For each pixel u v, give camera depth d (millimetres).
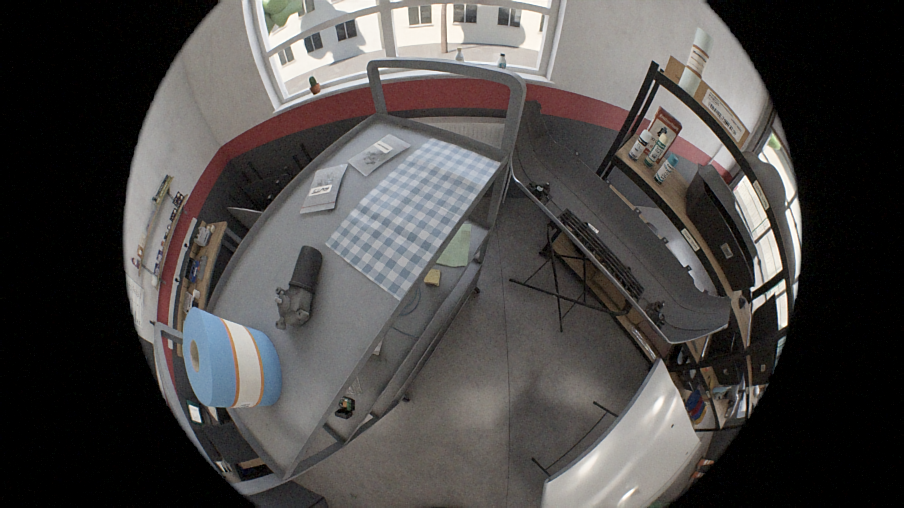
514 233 2083
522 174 1212
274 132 1255
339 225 458
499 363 1494
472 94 1270
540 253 1949
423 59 427
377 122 685
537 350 1538
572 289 1797
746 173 226
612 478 317
